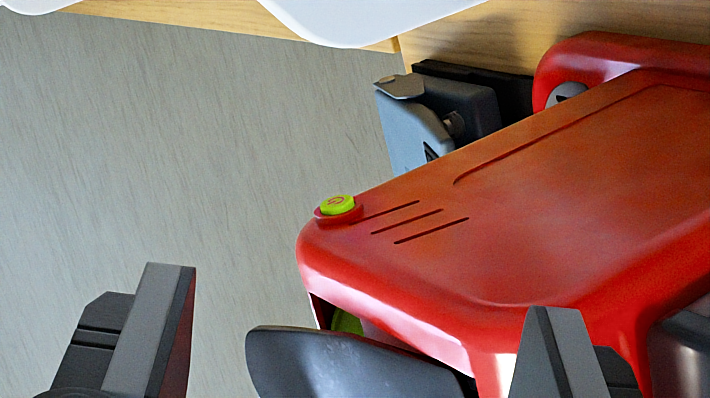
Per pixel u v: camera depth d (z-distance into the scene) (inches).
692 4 18.03
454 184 15.89
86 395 4.75
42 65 55.27
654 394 12.44
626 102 17.33
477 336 12.21
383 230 14.99
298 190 63.94
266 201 63.03
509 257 13.29
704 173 14.19
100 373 5.39
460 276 13.14
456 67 24.33
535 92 21.31
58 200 56.90
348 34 9.47
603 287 12.22
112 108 57.57
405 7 9.71
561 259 12.91
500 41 23.00
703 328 11.60
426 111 22.51
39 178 56.19
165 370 5.21
